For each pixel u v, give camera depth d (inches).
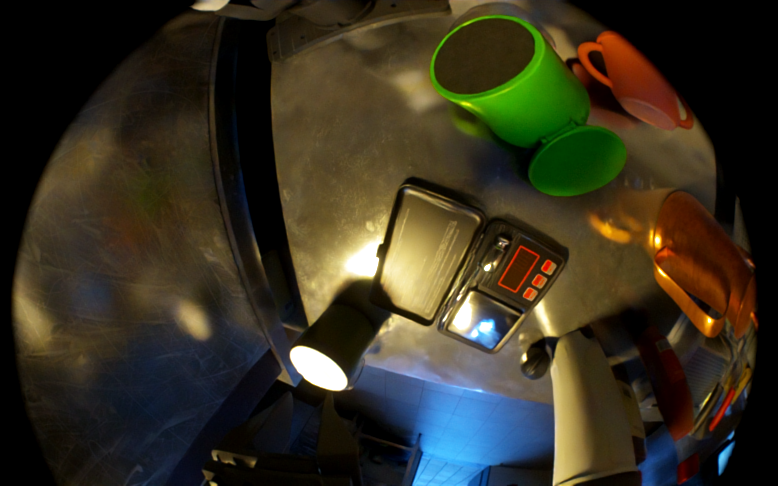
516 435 75.63
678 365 3.87
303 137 7.42
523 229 7.19
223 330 11.39
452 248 8.69
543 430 68.60
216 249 9.78
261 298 13.35
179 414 8.48
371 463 107.97
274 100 6.32
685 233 2.48
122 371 5.30
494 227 7.27
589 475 3.76
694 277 2.49
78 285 2.85
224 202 8.95
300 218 10.11
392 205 8.09
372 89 5.51
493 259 7.72
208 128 6.25
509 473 96.00
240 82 8.40
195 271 8.86
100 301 4.09
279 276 18.52
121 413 4.92
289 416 6.28
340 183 8.45
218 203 8.95
